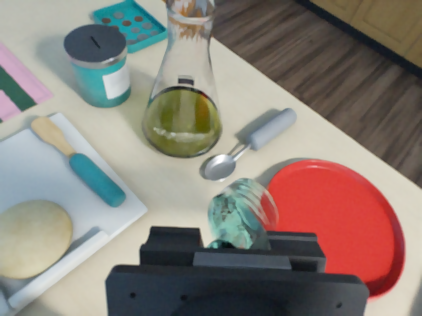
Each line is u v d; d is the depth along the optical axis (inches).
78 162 15.81
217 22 75.03
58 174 16.41
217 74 23.05
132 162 18.05
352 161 20.40
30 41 22.16
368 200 18.65
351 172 19.16
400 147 61.35
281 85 66.18
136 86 21.27
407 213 18.83
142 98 20.77
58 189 15.96
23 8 23.97
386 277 16.15
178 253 5.13
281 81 66.86
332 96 66.58
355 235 17.28
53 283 13.75
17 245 13.77
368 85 70.27
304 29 78.62
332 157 20.35
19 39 22.11
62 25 23.55
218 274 4.58
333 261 16.29
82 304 13.83
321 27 80.19
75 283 14.24
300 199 18.03
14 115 18.60
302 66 70.59
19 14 23.53
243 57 69.37
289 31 77.23
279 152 19.95
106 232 15.13
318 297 4.56
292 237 5.83
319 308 4.62
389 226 17.82
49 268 13.47
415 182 57.15
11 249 13.65
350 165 20.20
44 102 19.46
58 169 16.56
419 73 73.61
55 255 13.77
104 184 15.34
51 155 16.95
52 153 17.02
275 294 4.57
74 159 15.90
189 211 16.91
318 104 64.64
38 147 17.10
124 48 17.47
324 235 17.02
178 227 6.00
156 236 5.80
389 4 67.32
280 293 4.56
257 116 21.36
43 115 18.93
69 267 13.83
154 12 26.03
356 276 4.66
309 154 20.21
